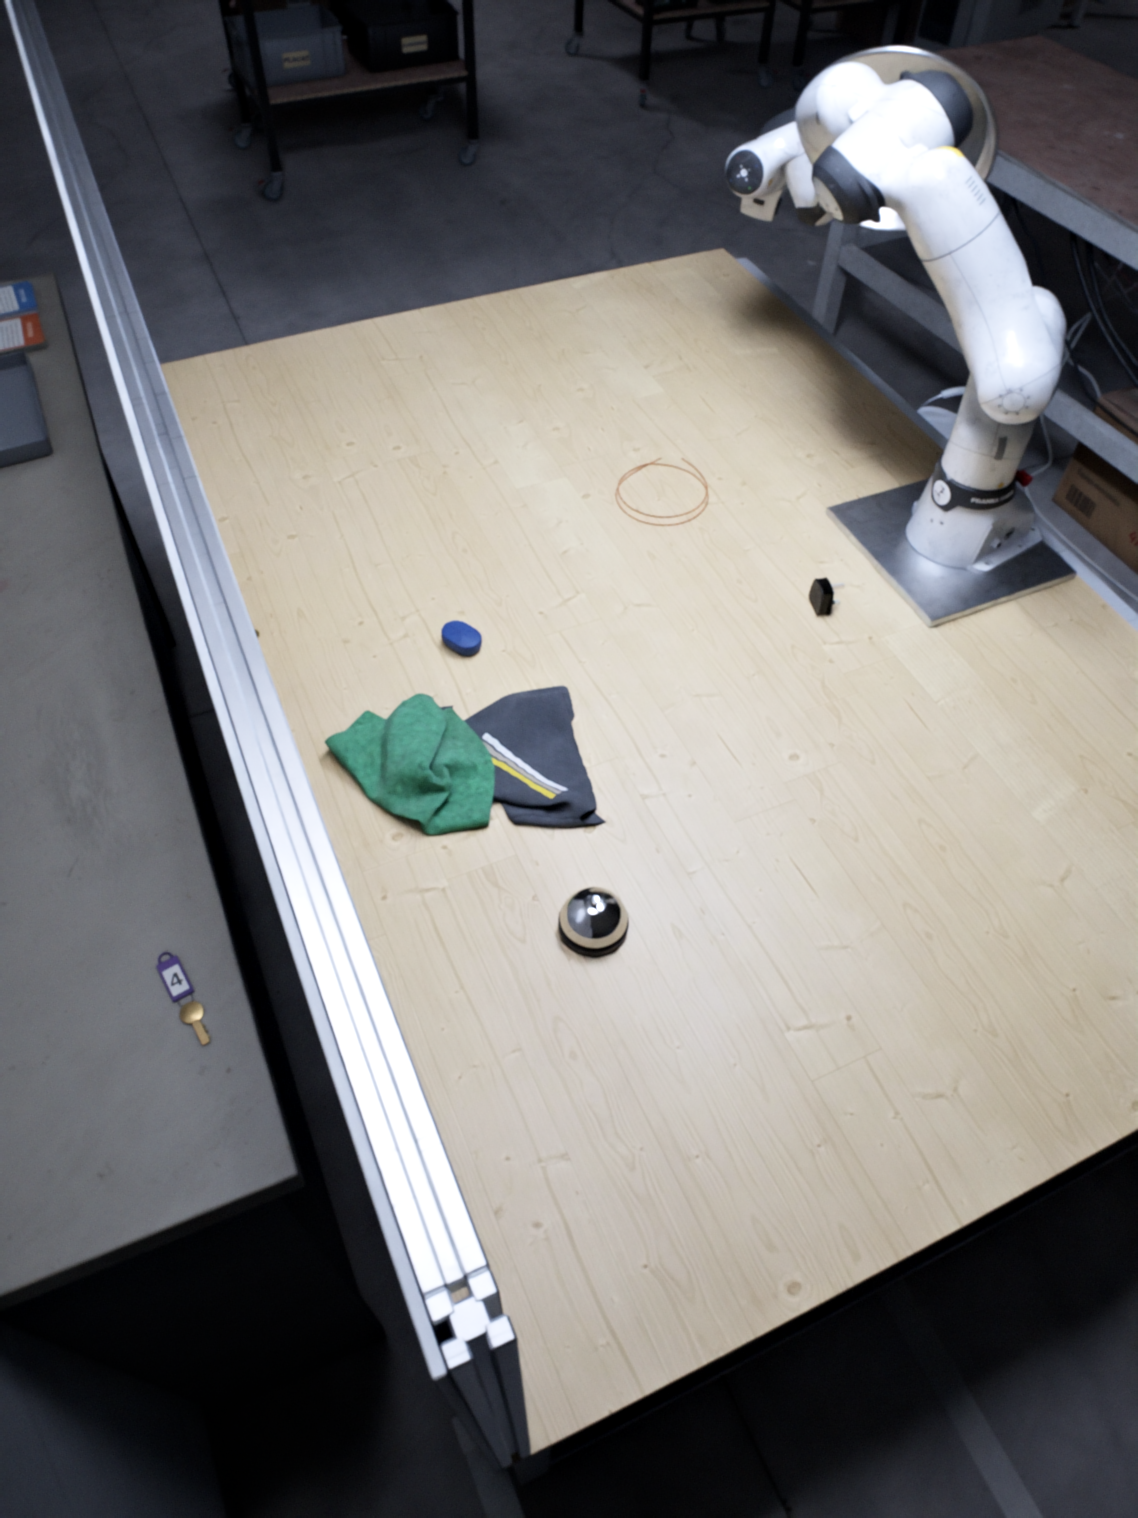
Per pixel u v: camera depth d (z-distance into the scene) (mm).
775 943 1246
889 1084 1142
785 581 1637
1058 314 1411
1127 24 5679
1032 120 2625
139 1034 964
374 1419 1550
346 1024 484
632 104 4672
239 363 1982
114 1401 1131
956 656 1546
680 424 1889
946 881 1305
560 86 4788
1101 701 1498
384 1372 1590
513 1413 601
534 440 1848
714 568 1652
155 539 2762
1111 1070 1156
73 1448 975
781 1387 1589
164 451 758
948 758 1426
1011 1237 1732
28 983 991
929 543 1644
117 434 3046
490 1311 434
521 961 1224
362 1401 1564
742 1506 1492
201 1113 920
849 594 1623
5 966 1002
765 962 1230
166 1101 926
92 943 1020
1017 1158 1094
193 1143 904
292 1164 895
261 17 3859
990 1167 1088
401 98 4660
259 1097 931
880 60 1731
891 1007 1198
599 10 5489
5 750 1164
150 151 4271
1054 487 2995
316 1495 1487
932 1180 1078
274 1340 1352
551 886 1288
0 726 1185
